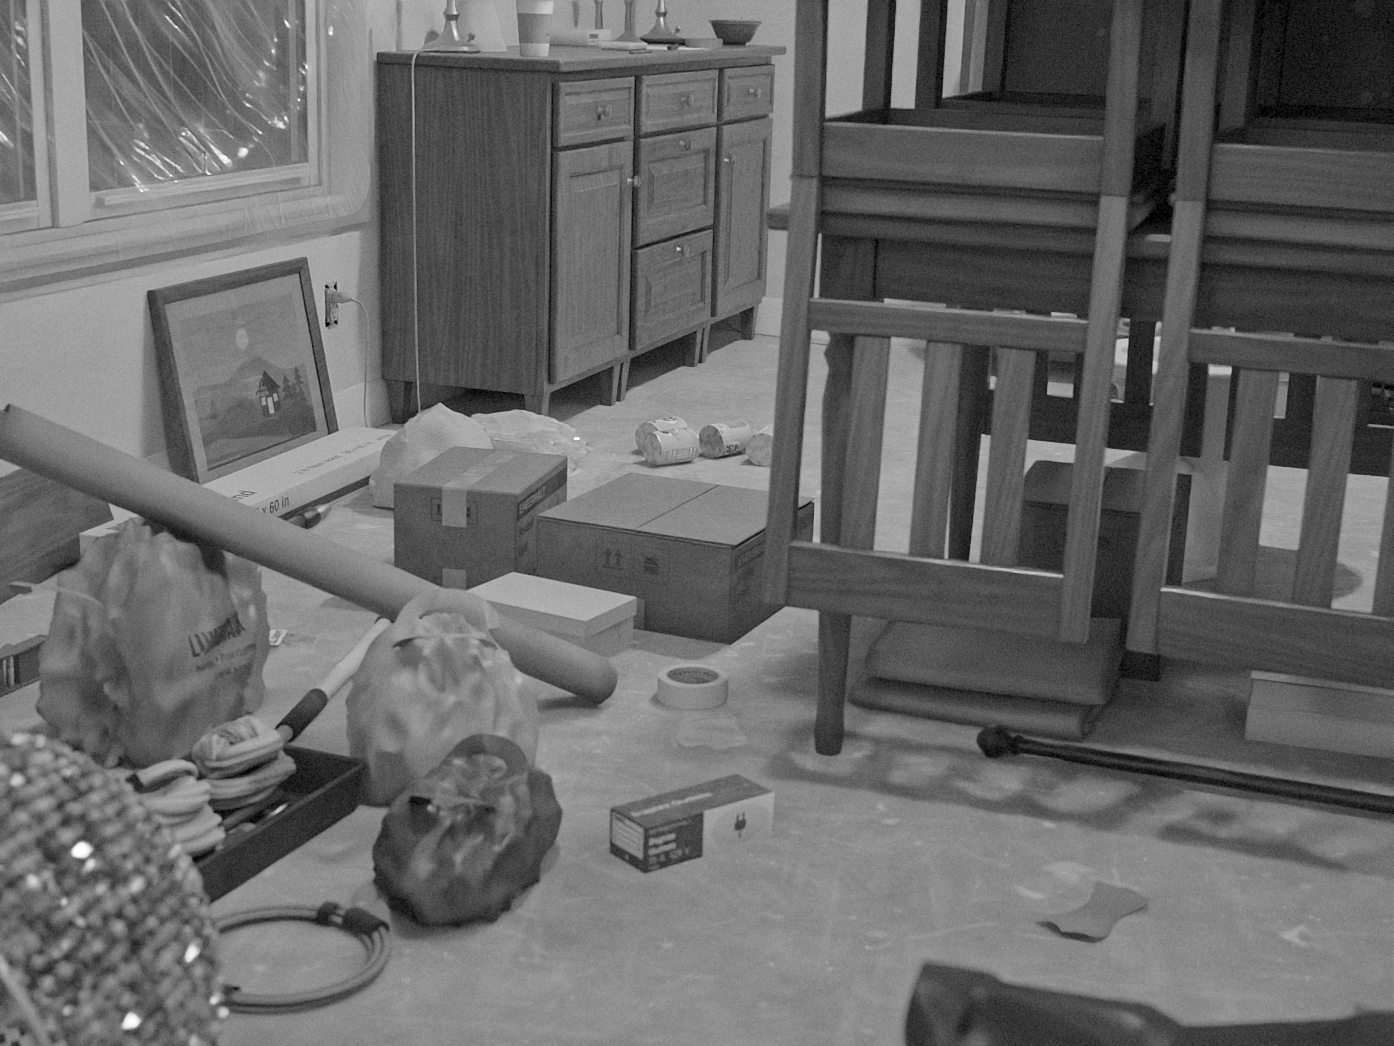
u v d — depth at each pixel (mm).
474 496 3407
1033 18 3433
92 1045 1844
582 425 4842
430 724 2569
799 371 2545
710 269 5532
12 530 3436
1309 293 2451
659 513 3409
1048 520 3159
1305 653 2387
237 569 2841
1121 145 2375
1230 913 2376
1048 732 2903
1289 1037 1402
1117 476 3339
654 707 2987
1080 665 2988
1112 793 2721
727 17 6008
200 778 2446
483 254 4596
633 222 5004
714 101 5407
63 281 3634
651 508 3439
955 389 2495
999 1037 1305
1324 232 2359
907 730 2927
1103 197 2401
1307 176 2323
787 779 2733
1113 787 2742
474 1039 2042
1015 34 3442
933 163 2466
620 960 2215
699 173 5362
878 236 2546
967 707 2947
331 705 2953
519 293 4588
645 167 4993
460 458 3620
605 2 5777
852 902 2373
